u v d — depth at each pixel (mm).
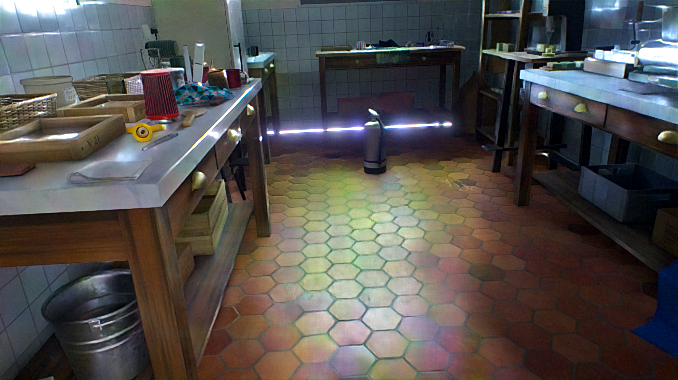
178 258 1825
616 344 1737
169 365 1071
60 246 963
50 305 1343
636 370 1611
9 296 1568
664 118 1632
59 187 890
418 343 1779
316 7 4803
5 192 883
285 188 3477
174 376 1083
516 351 1718
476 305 1995
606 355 1683
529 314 1923
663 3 2588
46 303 1335
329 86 5090
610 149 2938
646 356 1675
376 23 4883
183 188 1142
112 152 1123
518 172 2937
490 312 1947
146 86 1390
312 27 4869
